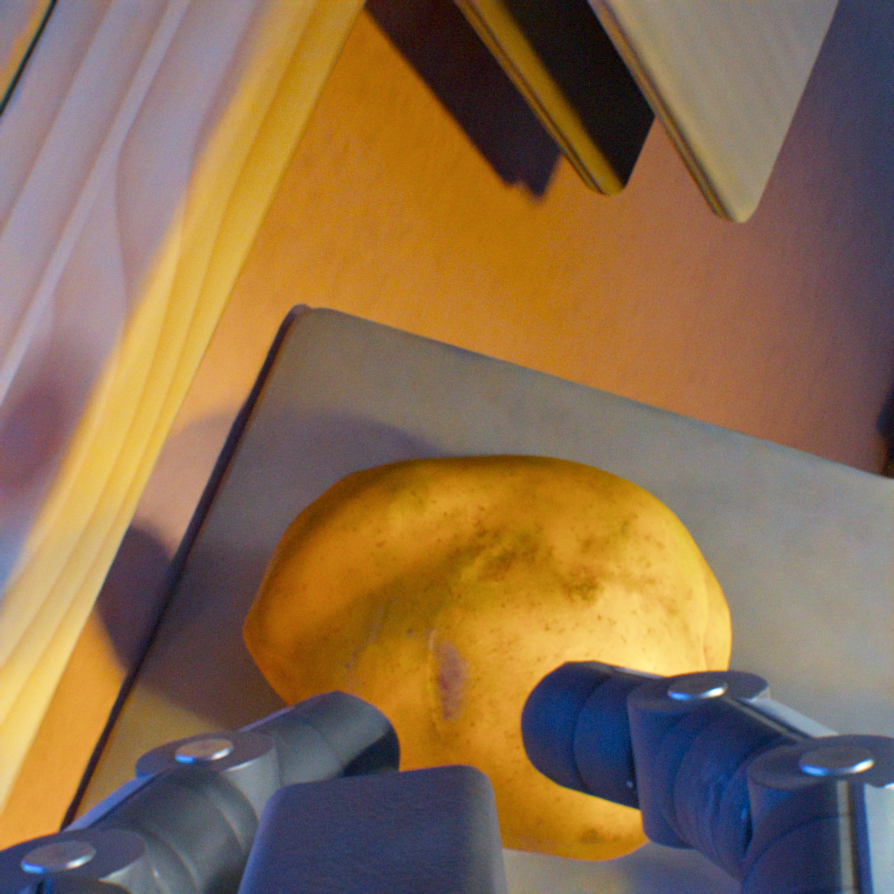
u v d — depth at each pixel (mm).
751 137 448
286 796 118
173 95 329
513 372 419
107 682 428
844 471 387
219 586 428
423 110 475
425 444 421
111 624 423
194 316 329
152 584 432
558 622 323
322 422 432
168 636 429
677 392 683
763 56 440
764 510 390
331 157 445
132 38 336
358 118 450
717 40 414
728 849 194
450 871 102
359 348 434
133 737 425
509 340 554
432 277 504
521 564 333
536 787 324
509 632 324
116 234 324
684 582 339
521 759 323
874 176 812
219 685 421
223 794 210
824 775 184
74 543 318
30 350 323
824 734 198
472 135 500
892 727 367
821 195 758
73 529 317
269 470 433
